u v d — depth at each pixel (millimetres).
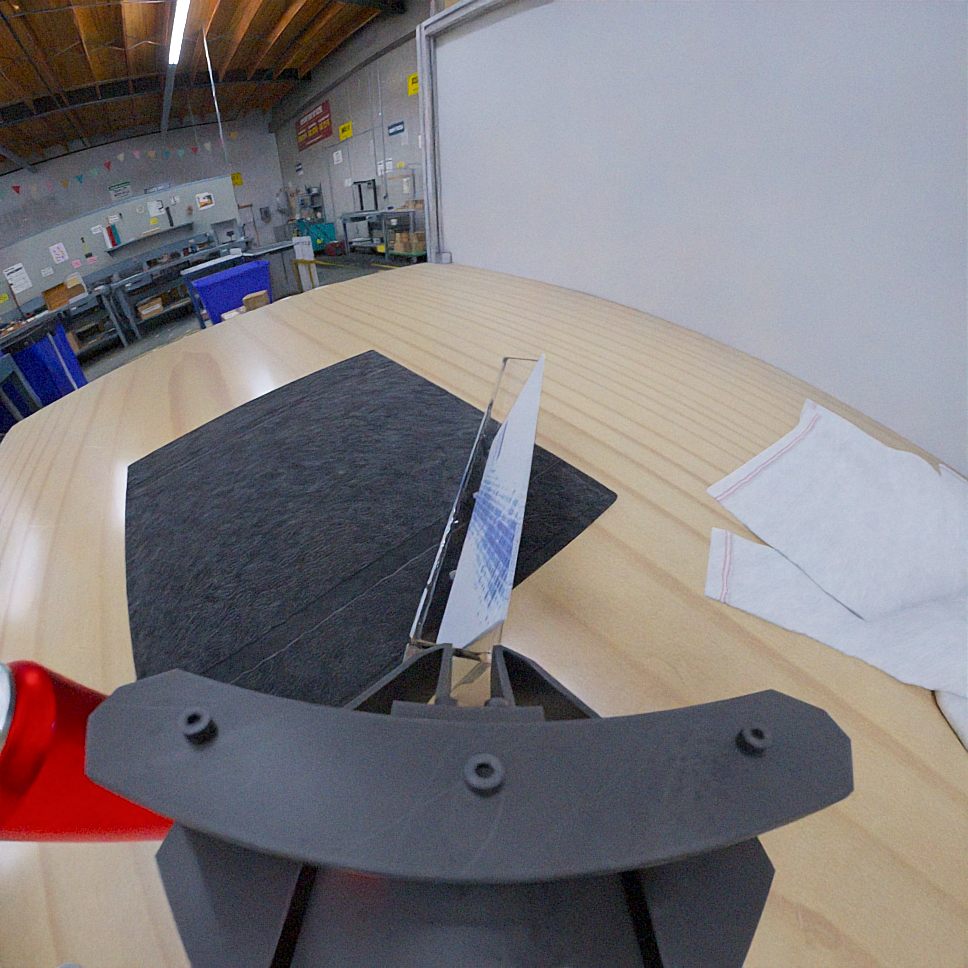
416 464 318
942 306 261
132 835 76
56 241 2555
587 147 551
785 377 493
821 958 55
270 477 307
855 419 406
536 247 788
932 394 317
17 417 1407
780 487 291
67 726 66
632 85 414
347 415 378
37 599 192
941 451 329
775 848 101
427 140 769
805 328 447
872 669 158
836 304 388
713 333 587
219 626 199
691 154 430
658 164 481
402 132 4598
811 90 245
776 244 416
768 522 259
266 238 9108
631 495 293
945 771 94
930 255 246
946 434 316
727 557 237
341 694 176
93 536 250
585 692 181
